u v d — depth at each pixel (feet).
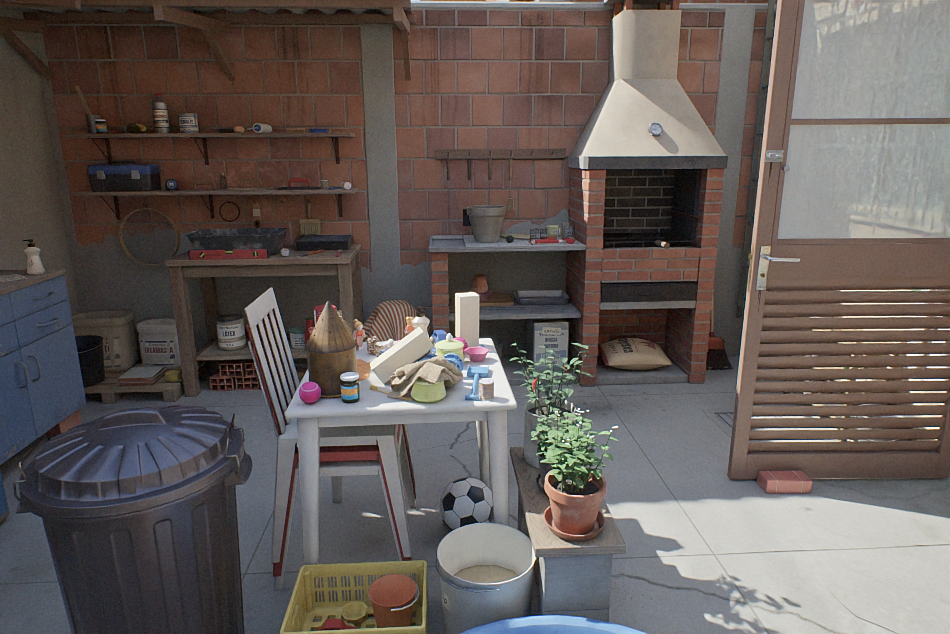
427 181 13.501
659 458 9.931
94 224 13.354
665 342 14.413
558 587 5.697
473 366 7.325
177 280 11.934
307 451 6.286
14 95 11.746
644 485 9.132
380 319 13.075
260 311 6.860
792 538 7.863
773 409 8.936
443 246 12.425
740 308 14.357
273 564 6.916
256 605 6.753
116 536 4.896
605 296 12.464
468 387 6.674
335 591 6.965
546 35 12.902
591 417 11.467
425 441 10.562
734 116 13.516
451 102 13.132
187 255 12.303
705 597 6.839
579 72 13.127
